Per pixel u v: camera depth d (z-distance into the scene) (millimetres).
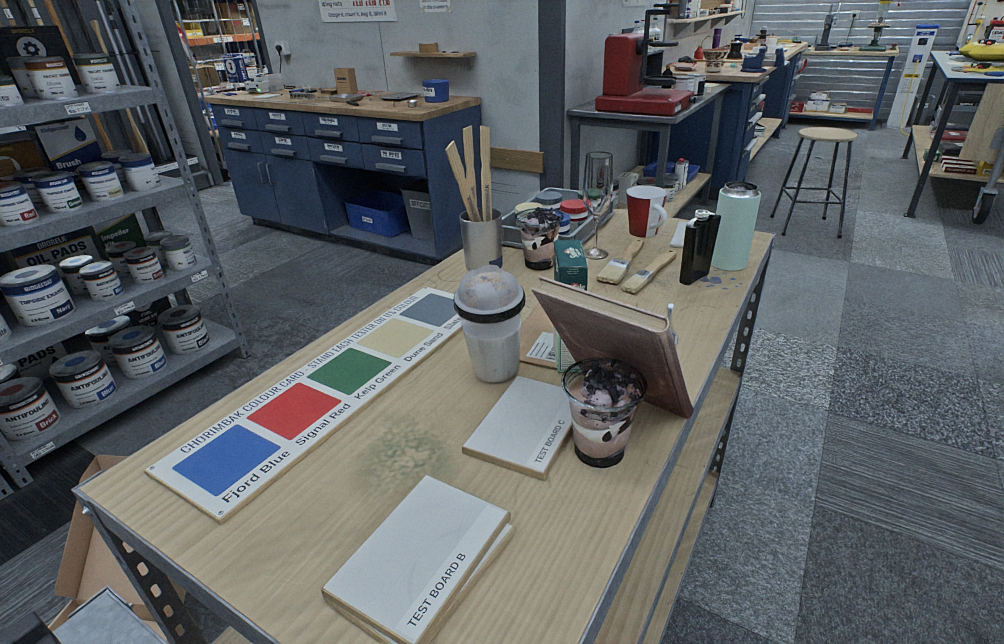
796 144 5558
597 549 553
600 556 546
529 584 522
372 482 640
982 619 1359
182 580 562
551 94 2902
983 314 2605
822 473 1782
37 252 2070
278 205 3663
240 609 508
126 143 2199
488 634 482
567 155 3123
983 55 3813
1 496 1784
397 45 3255
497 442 674
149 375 2162
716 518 1644
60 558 1591
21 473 1817
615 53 2783
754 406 2080
